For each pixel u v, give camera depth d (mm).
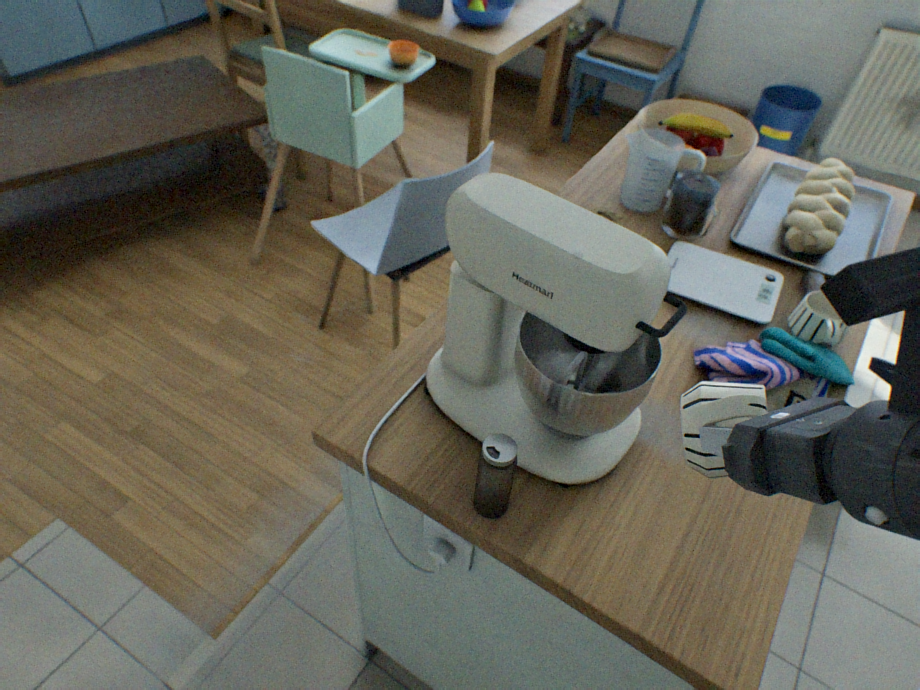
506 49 2478
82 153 2339
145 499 1928
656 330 789
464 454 1002
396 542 1140
